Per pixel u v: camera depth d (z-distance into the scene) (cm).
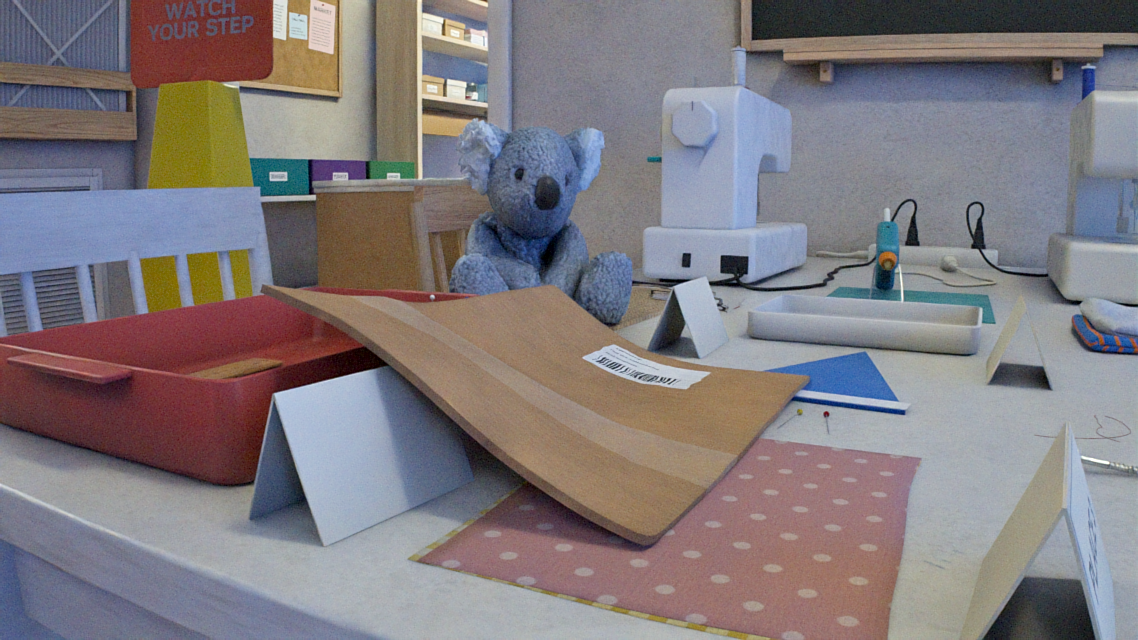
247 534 31.2
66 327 49.3
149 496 34.7
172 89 119.7
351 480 32.3
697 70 177.4
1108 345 66.4
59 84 232.7
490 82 200.0
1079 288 96.0
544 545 30.6
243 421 35.9
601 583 27.6
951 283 116.7
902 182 161.2
